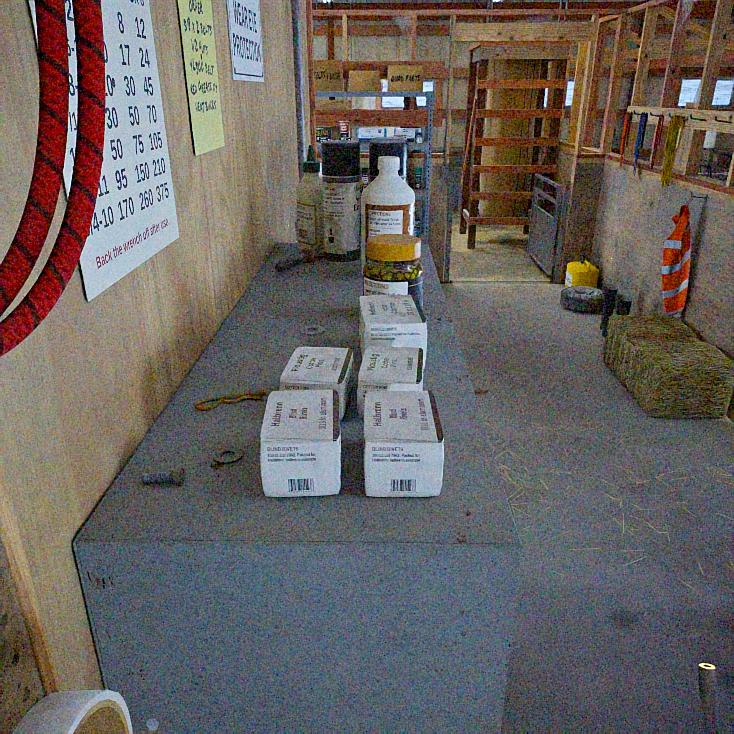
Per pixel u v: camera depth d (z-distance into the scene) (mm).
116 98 492
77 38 217
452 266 7140
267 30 1150
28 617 326
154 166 573
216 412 596
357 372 681
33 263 220
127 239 512
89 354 452
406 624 449
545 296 6093
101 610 448
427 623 448
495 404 3984
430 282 1004
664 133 4919
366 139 5803
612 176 5803
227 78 853
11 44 357
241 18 929
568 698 2059
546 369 4489
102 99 224
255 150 1045
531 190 8510
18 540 316
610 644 2259
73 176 225
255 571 432
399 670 467
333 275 1042
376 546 422
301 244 1171
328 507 460
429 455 455
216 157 798
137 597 443
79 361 437
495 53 7041
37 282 219
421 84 5381
